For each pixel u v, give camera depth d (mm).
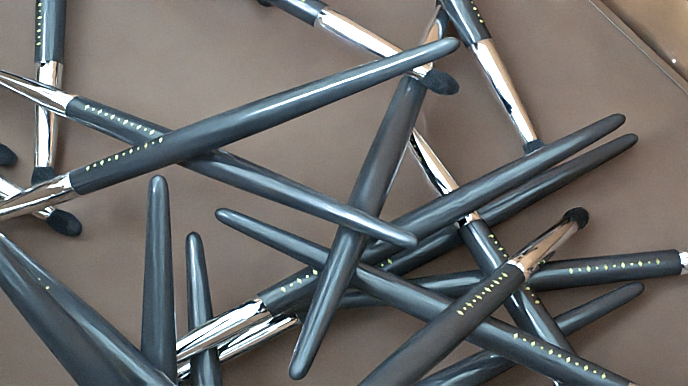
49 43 408
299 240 351
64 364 298
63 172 404
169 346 323
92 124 383
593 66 415
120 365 316
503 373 377
